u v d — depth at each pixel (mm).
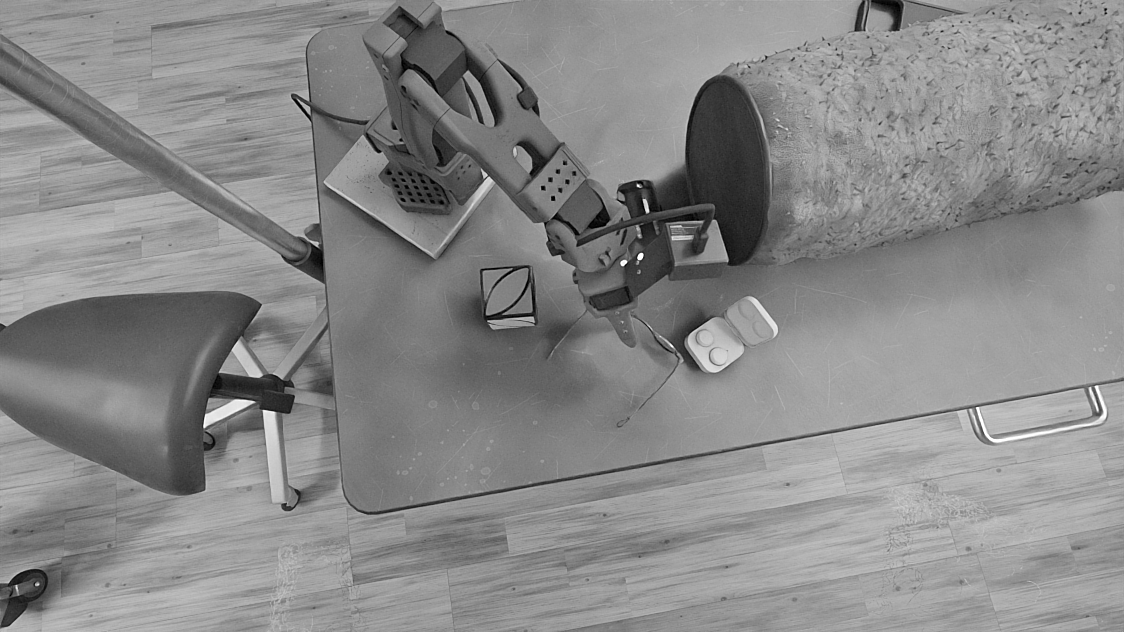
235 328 762
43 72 260
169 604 1171
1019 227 552
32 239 1344
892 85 364
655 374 519
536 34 597
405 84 296
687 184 542
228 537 1200
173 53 1456
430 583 1182
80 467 1230
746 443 506
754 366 521
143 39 1465
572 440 505
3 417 1253
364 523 1207
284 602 1172
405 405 512
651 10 604
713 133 449
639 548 1198
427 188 530
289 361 1155
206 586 1179
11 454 1235
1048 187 414
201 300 785
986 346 526
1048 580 1188
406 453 502
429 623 1165
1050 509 1219
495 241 546
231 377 979
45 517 1207
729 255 478
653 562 1192
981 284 539
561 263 542
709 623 1167
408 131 366
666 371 519
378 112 482
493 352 523
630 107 579
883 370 520
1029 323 531
